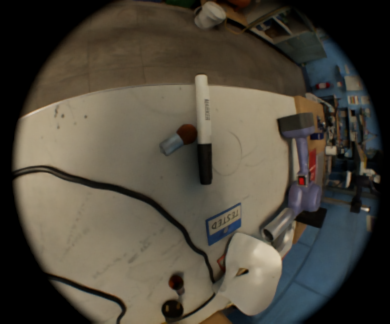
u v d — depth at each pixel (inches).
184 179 6.56
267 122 10.01
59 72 20.46
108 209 4.81
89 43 22.91
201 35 41.38
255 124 9.14
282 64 78.56
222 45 47.22
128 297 5.28
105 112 4.41
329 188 28.44
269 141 10.34
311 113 9.29
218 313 9.54
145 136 5.39
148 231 5.80
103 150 4.56
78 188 4.12
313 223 11.63
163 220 6.16
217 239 8.07
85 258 4.21
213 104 7.04
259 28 53.05
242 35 53.59
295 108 13.49
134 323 5.38
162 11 31.49
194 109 6.46
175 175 6.29
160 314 6.44
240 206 8.86
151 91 5.26
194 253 7.37
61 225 3.70
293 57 79.38
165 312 5.68
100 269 4.57
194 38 40.07
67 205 3.88
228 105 7.62
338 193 27.04
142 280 5.72
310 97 26.50
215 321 8.75
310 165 15.78
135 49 30.66
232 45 50.28
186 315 7.45
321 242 17.01
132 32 28.71
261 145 9.73
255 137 9.24
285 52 73.14
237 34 51.60
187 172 6.61
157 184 5.87
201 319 8.86
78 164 4.07
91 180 4.39
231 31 48.92
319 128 19.70
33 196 3.00
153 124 5.51
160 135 5.73
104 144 4.55
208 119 6.11
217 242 8.28
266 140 10.07
